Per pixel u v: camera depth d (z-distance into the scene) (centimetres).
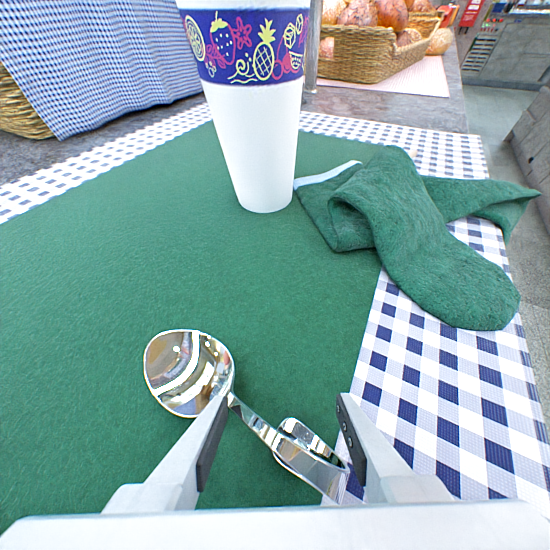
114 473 9.5
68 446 10.1
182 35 41.6
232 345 13.0
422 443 10.3
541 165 168.1
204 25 10.8
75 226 20.0
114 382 11.8
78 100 31.6
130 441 10.2
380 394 11.6
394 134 34.4
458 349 13.1
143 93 39.1
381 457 6.1
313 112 41.7
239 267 16.9
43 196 23.6
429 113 41.2
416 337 13.6
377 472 5.7
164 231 19.5
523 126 213.7
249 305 14.8
